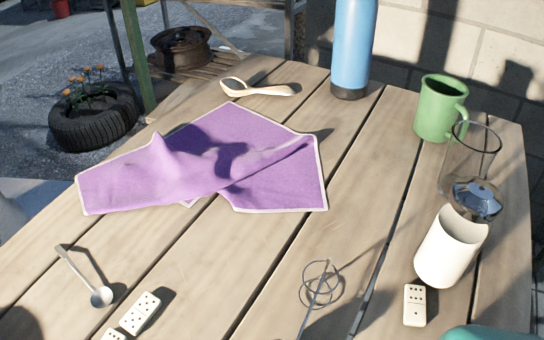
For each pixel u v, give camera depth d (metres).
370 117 0.612
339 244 0.404
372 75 1.170
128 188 0.471
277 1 1.398
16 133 1.870
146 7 3.948
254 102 0.651
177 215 0.438
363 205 0.451
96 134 1.662
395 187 0.477
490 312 0.326
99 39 3.115
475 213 0.273
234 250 0.397
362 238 0.410
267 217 0.436
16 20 4.350
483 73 0.979
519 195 0.461
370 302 0.347
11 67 2.765
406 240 0.408
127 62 2.609
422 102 0.535
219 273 0.373
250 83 0.710
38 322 0.310
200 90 0.690
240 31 3.062
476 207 0.274
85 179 0.486
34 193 0.601
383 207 0.448
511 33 0.864
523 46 0.865
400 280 0.366
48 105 2.134
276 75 0.739
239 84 0.674
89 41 3.102
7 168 1.615
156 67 1.967
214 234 0.415
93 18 3.774
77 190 0.470
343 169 0.506
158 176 0.487
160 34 2.023
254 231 0.419
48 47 3.087
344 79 0.624
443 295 0.348
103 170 0.502
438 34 0.976
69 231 0.411
